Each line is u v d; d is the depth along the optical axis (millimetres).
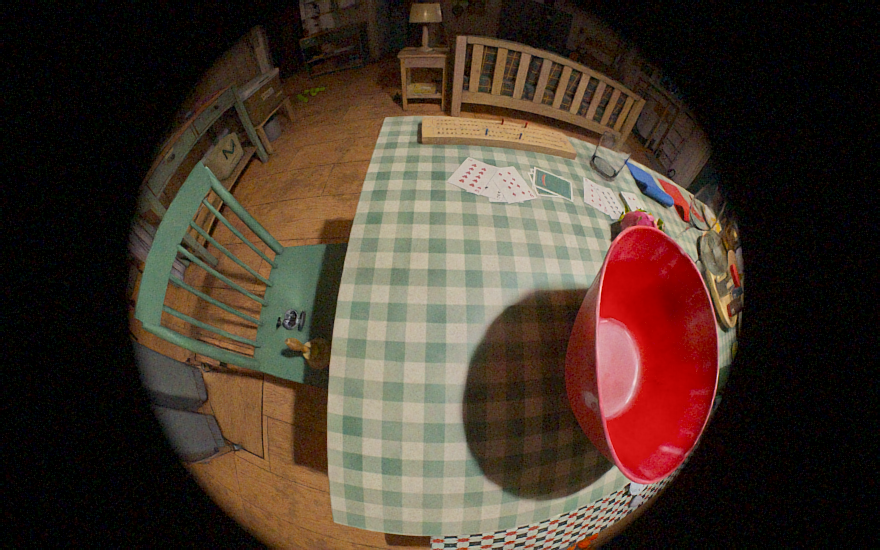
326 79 2440
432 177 406
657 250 213
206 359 913
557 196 399
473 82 1380
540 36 1834
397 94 1876
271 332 576
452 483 220
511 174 416
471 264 337
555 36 1948
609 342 286
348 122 1753
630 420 217
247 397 867
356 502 201
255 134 1315
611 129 1476
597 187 422
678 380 187
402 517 196
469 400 265
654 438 156
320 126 1756
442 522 193
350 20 1887
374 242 349
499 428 250
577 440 235
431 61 1347
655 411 194
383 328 299
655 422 179
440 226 362
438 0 1673
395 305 312
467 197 388
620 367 269
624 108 1216
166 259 252
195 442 441
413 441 243
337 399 260
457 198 386
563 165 444
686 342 196
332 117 1819
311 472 752
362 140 1613
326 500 693
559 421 249
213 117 778
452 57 1633
